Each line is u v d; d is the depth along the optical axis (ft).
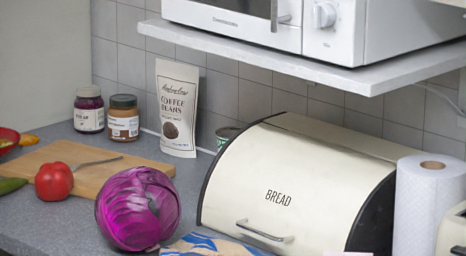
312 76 7.620
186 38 8.265
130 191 8.337
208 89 10.183
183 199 9.446
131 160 9.957
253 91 9.858
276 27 7.611
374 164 8.462
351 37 7.416
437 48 8.044
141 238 8.362
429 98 8.762
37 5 10.555
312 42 7.622
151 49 10.525
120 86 10.887
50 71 10.805
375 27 7.522
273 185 8.629
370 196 8.200
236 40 8.162
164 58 10.445
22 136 10.568
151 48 10.523
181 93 10.101
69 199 9.422
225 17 8.055
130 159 9.977
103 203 8.393
